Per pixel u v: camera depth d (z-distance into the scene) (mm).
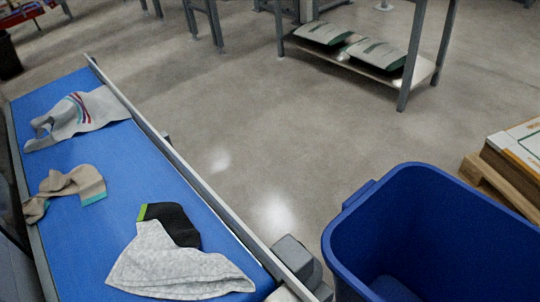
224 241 736
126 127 1113
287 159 2016
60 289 682
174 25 3985
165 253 680
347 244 985
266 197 1811
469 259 1006
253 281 659
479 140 1949
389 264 1345
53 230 809
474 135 1986
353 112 2291
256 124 2313
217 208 814
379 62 2269
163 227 761
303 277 696
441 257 1106
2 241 678
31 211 827
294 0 3415
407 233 1194
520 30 3019
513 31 3011
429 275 1196
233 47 3302
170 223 769
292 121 2293
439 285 1173
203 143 2222
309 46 2737
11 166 1037
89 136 1100
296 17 3530
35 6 4237
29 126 1202
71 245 769
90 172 943
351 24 3419
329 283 1413
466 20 3269
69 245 770
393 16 3483
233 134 2258
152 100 2715
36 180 962
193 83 2847
